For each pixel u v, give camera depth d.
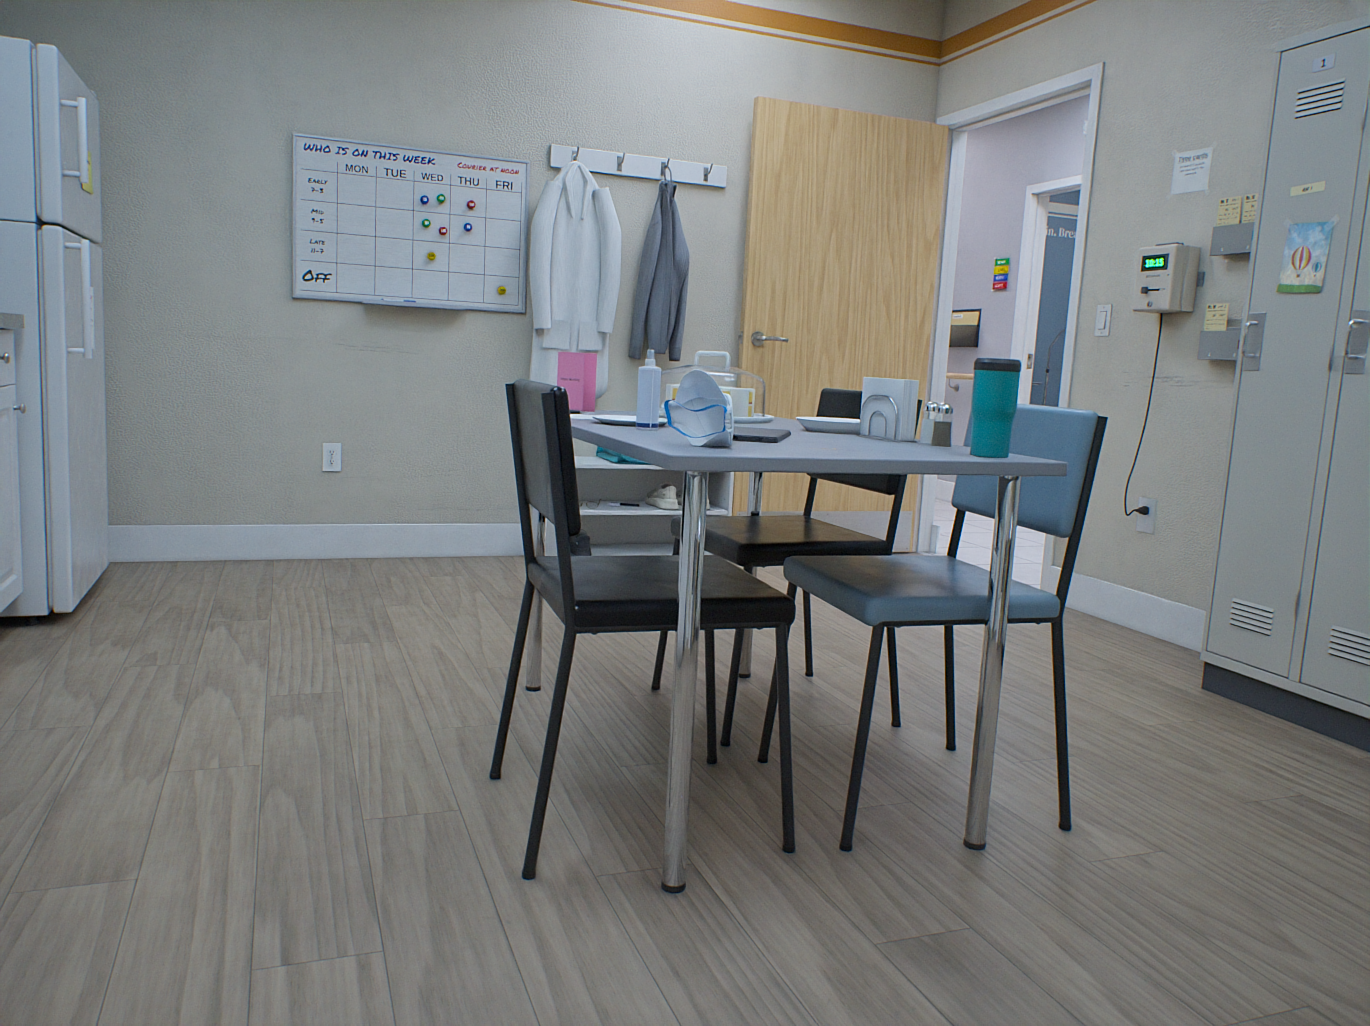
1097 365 3.990
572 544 4.442
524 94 4.303
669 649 3.208
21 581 3.006
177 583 3.716
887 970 1.549
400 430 4.325
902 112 4.924
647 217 4.563
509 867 1.797
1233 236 3.361
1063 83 4.148
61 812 1.912
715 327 4.750
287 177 4.035
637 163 4.493
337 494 4.274
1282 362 2.823
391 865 1.782
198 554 4.108
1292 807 2.242
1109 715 2.798
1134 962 1.606
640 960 1.540
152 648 2.935
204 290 3.991
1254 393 2.904
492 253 4.337
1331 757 2.565
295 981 1.445
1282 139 2.823
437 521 4.434
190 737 2.301
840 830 2.011
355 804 2.011
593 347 4.451
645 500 4.659
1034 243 6.581
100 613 3.268
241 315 4.049
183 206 3.924
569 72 4.354
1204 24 3.526
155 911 1.601
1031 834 2.039
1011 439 2.178
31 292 2.950
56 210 2.943
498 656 3.037
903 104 4.920
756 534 2.526
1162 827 2.104
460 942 1.562
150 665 2.784
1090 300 4.025
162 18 3.811
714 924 1.650
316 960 1.497
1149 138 3.750
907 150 4.806
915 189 4.850
